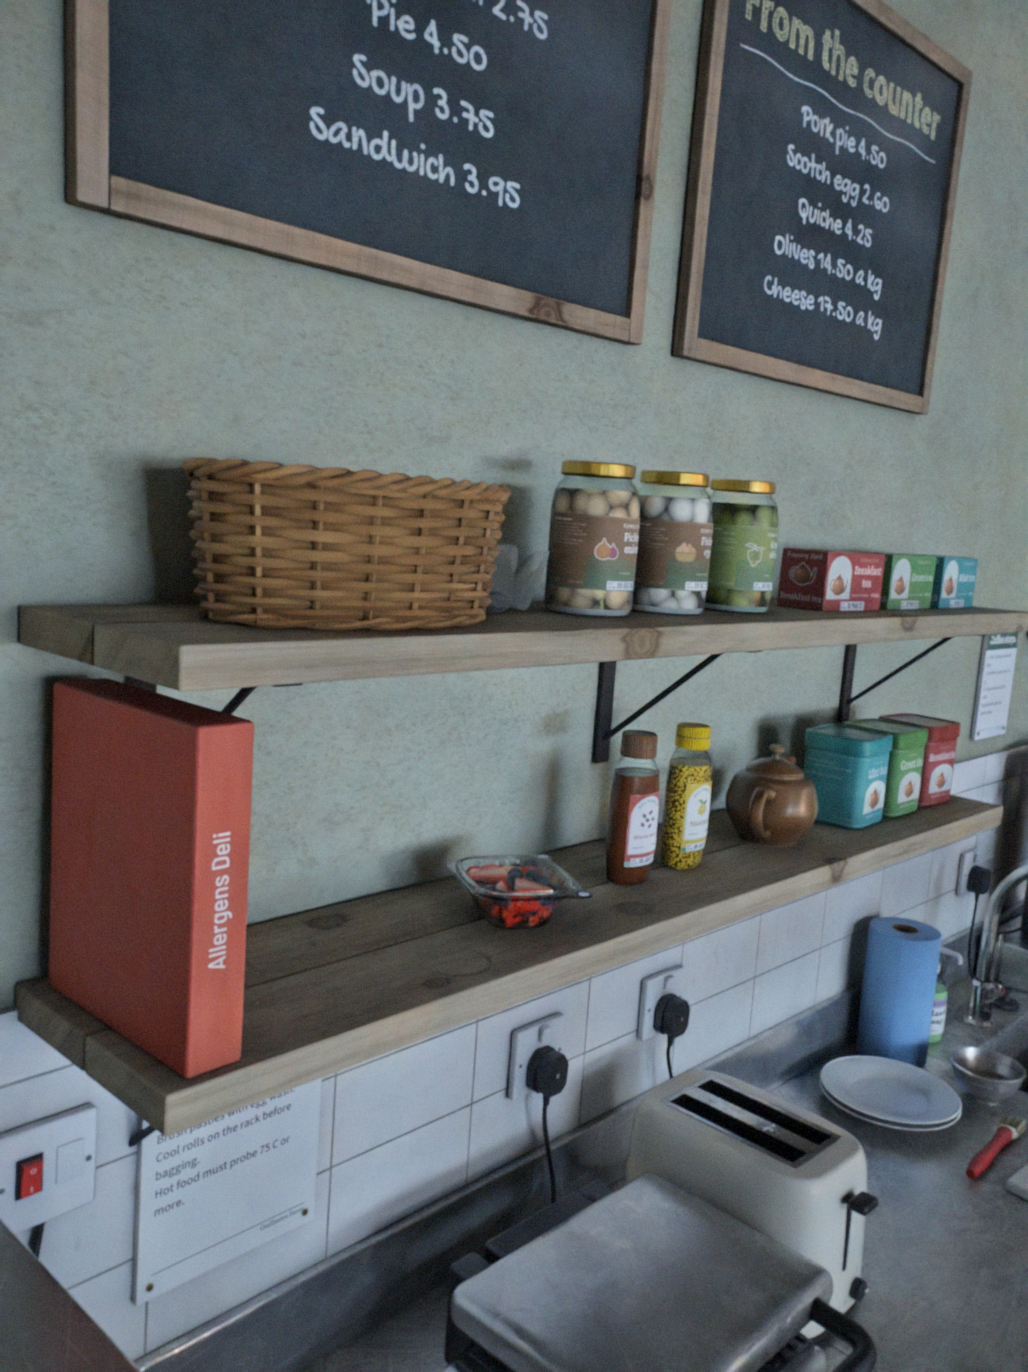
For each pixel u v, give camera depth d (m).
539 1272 1.148
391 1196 1.267
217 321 0.968
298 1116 1.141
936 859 2.215
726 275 1.449
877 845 1.517
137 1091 0.798
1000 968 2.196
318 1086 1.154
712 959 1.679
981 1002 2.144
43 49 0.840
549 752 1.361
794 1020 1.873
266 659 0.774
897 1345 1.297
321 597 0.851
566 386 1.285
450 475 1.181
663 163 1.346
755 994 1.786
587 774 1.419
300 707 1.089
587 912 1.180
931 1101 1.812
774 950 1.809
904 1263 1.440
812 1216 1.253
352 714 1.136
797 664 1.746
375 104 1.036
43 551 0.892
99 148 0.857
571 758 1.392
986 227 1.970
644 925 1.154
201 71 0.915
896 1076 1.881
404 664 0.863
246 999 0.924
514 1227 1.238
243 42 0.937
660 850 1.420
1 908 0.912
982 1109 1.840
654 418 1.407
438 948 1.056
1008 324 2.095
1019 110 1.988
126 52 0.871
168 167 0.907
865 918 2.029
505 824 1.324
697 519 1.218
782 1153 1.332
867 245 1.681
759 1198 1.275
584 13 1.204
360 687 1.138
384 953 1.036
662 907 1.212
